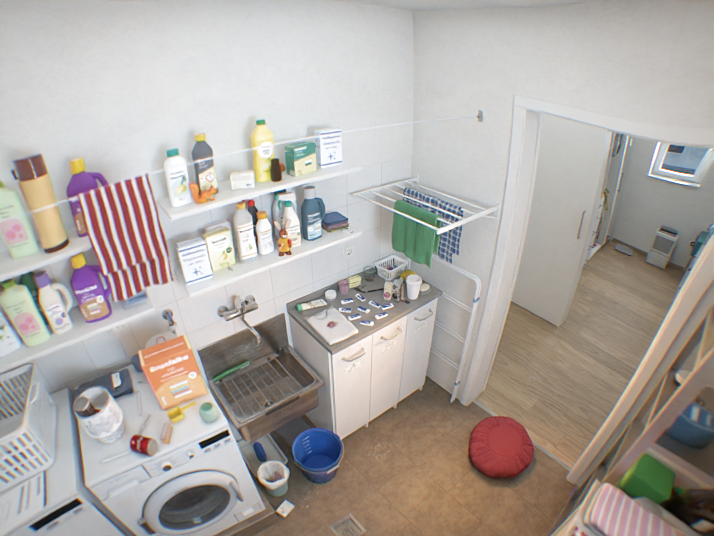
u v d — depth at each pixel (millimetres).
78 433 1235
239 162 1572
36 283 1056
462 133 1849
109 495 1059
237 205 1480
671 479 978
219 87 1373
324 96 1688
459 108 1803
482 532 1652
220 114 1427
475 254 2056
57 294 1120
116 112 1157
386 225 2305
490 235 1928
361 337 1873
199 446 1248
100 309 1226
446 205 1850
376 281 2302
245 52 1367
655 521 895
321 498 1926
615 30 1047
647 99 1045
